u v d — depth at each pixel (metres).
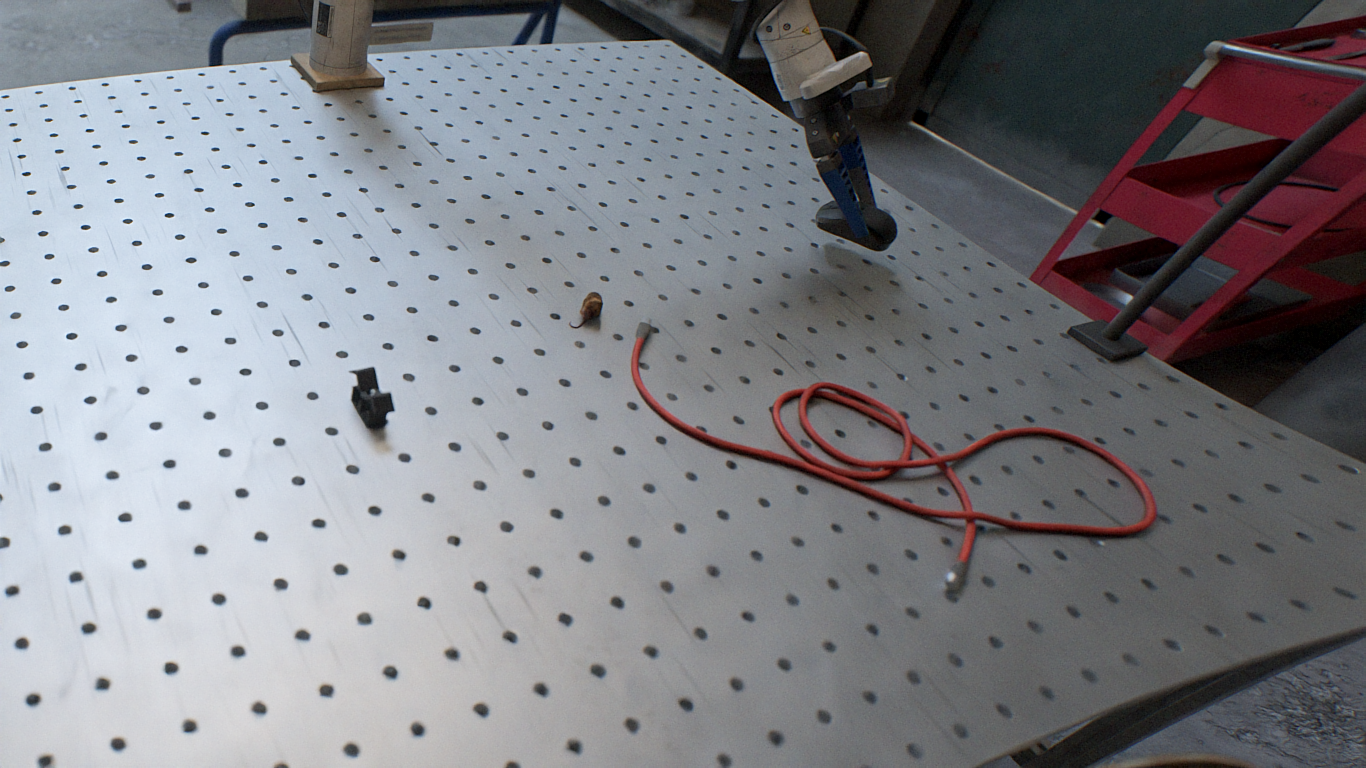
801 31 1.025
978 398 0.936
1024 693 0.665
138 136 1.284
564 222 1.159
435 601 0.729
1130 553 0.776
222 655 0.687
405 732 0.644
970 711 0.653
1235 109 1.829
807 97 1.016
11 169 1.208
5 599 0.716
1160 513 0.815
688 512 0.803
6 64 3.263
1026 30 2.853
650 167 1.288
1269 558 0.778
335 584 0.739
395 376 0.926
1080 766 1.119
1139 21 2.582
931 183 2.941
